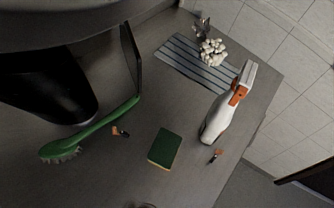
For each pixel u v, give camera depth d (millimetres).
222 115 435
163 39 647
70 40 95
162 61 600
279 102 941
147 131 469
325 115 877
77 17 91
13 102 287
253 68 368
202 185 464
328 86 774
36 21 82
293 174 1351
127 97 484
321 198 1625
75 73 298
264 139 1185
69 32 93
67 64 276
